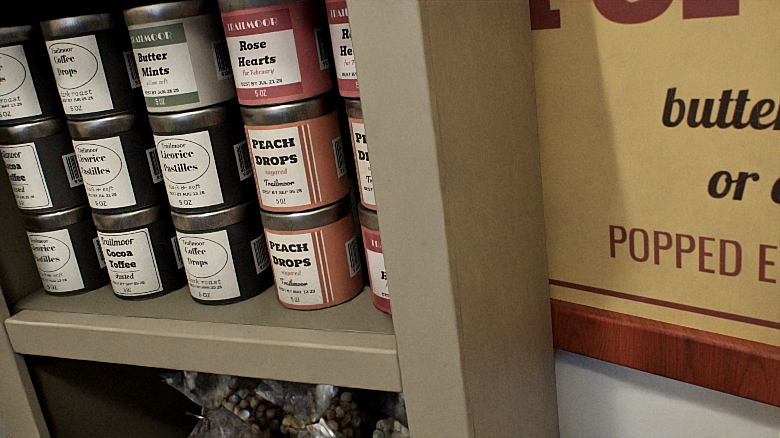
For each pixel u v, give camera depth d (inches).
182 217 22.69
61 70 22.52
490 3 20.97
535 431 26.83
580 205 28.37
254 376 21.21
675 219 25.90
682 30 23.63
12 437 26.90
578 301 29.92
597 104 26.50
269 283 24.31
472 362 19.16
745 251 24.57
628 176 26.59
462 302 18.34
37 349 24.65
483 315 20.18
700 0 22.96
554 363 30.56
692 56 23.68
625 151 26.35
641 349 27.90
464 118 18.54
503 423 22.29
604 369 30.79
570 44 26.46
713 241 25.21
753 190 23.74
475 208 19.46
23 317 24.83
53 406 27.99
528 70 25.83
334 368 19.94
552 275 30.39
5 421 26.72
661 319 27.58
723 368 25.84
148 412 32.88
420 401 19.10
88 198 24.40
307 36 19.91
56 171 24.92
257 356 20.88
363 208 20.63
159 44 20.82
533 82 26.64
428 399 18.98
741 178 23.88
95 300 25.44
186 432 35.35
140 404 32.41
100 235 24.51
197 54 21.12
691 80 23.95
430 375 18.69
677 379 27.29
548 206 29.40
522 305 24.82
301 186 20.81
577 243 29.03
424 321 18.19
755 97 22.79
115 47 22.53
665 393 29.13
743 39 22.48
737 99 23.17
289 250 21.54
